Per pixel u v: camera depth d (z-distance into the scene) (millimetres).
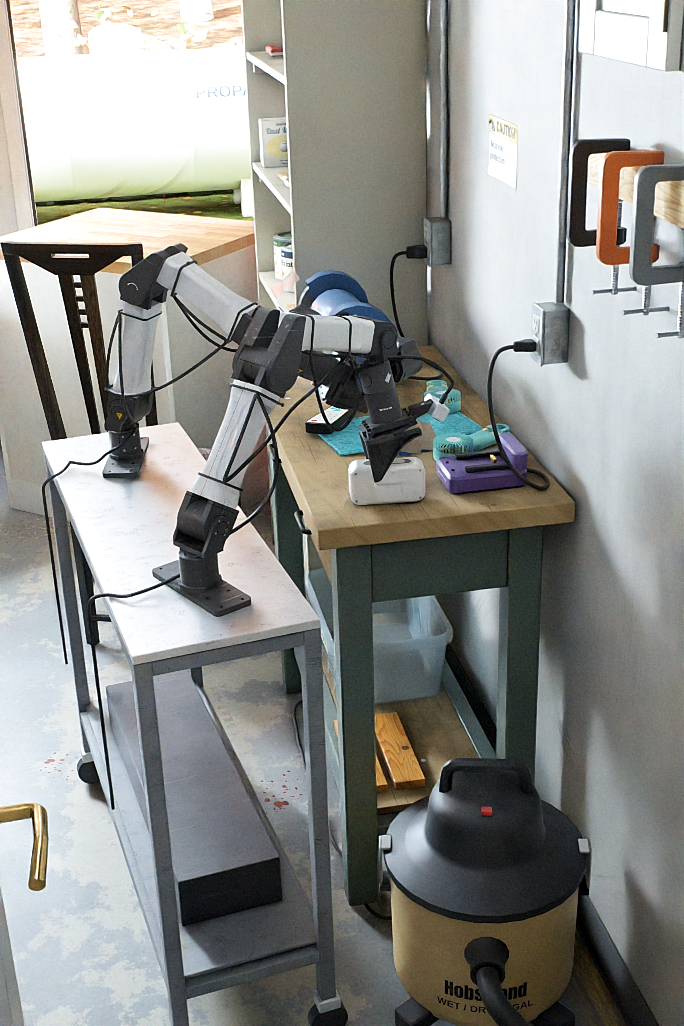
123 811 2645
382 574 2405
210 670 3566
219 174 8932
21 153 4734
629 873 2314
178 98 8618
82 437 2789
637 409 2057
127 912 2696
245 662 3599
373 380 2278
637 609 2146
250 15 3616
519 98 2450
